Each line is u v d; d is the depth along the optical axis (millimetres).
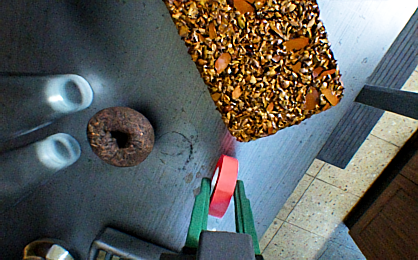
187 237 147
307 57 173
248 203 189
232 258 100
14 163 301
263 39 170
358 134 1158
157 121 264
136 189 299
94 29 235
